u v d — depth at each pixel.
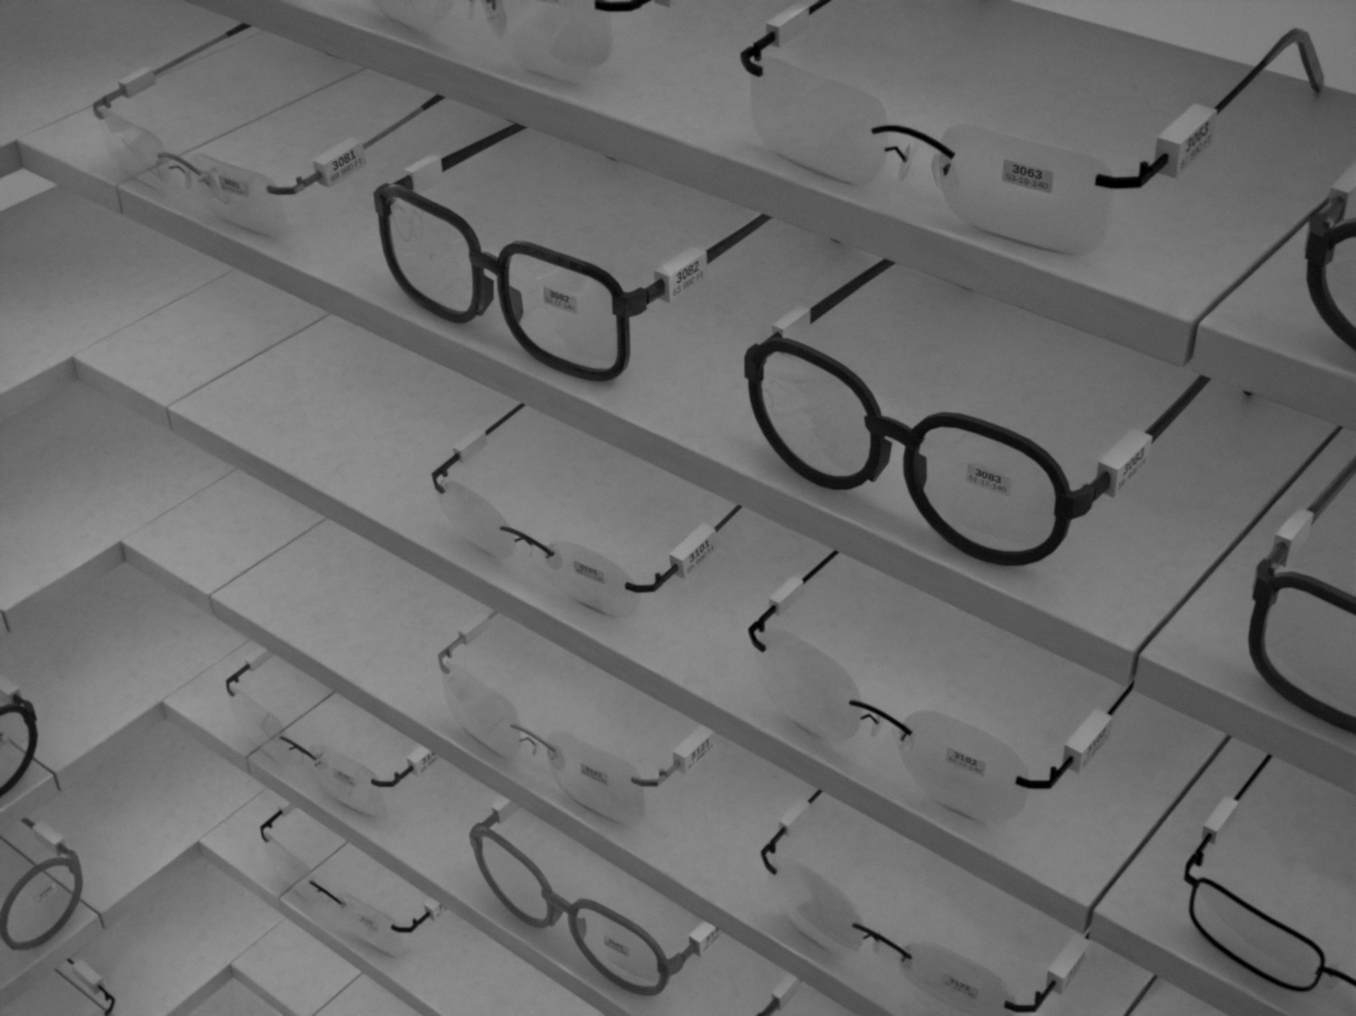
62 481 1.067
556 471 0.863
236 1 0.711
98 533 1.028
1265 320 0.505
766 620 0.732
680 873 0.828
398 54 0.665
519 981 1.081
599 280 0.673
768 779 0.872
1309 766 0.558
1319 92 0.615
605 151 0.621
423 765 1.004
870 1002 0.773
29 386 0.936
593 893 0.976
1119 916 0.651
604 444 0.879
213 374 0.933
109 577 1.188
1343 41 0.607
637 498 0.845
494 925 0.963
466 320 0.731
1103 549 0.620
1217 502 0.639
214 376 0.931
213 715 1.087
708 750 0.842
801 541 0.819
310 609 0.974
